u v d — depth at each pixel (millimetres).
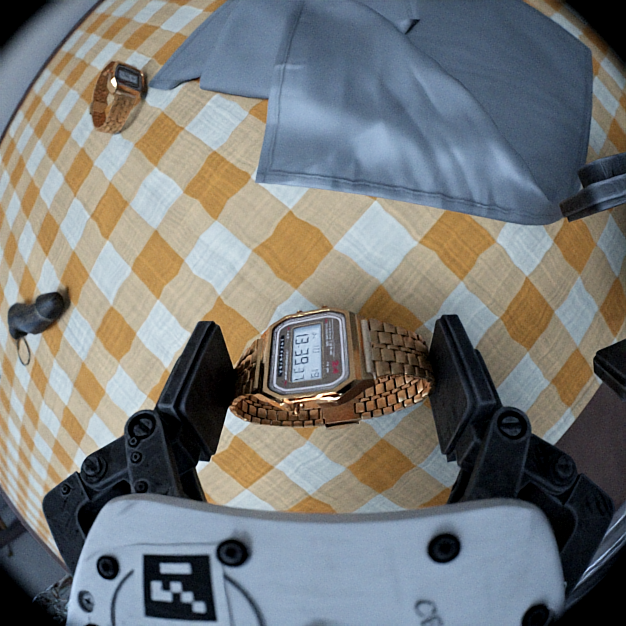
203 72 153
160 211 182
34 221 207
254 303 178
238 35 147
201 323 103
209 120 170
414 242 161
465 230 155
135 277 190
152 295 189
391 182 158
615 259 135
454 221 156
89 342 204
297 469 186
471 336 161
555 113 130
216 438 96
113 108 155
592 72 111
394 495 178
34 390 230
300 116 158
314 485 186
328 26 145
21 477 277
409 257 162
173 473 61
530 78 130
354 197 164
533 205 137
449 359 85
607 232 135
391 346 92
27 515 305
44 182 201
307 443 183
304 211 169
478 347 161
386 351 91
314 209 168
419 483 174
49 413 227
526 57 127
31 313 186
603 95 114
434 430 170
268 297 177
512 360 158
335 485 184
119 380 203
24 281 217
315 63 144
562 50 115
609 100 113
